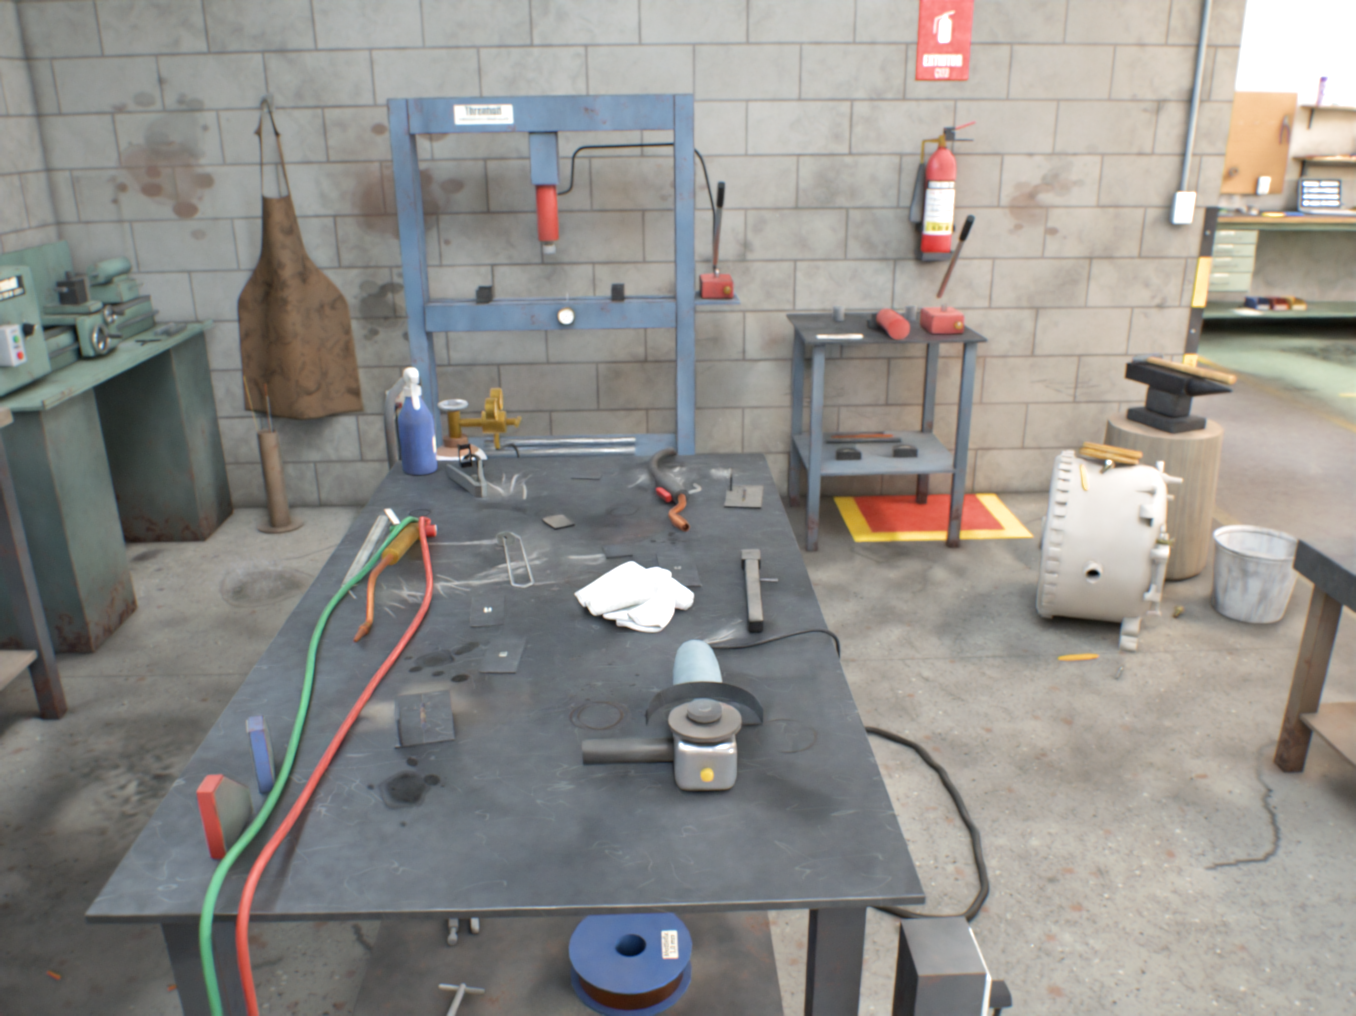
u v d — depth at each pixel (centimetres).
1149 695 296.0
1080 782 257.9
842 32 389.0
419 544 183.4
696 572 170.1
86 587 322.0
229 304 417.1
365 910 98.5
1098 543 310.4
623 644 148.1
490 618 155.5
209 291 415.1
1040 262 421.2
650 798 114.6
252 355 423.6
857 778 117.6
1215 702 291.8
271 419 434.2
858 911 105.7
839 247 416.8
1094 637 329.4
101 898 99.8
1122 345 434.2
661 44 388.7
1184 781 257.4
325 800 114.6
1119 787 255.7
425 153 399.6
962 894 221.4
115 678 310.7
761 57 391.3
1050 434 446.9
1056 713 288.0
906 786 257.7
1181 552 363.5
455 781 117.8
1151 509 307.0
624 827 109.9
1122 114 402.0
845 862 104.3
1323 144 763.1
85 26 379.6
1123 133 404.5
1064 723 283.2
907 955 107.5
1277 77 745.7
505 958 174.9
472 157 400.7
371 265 413.7
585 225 410.9
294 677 140.0
